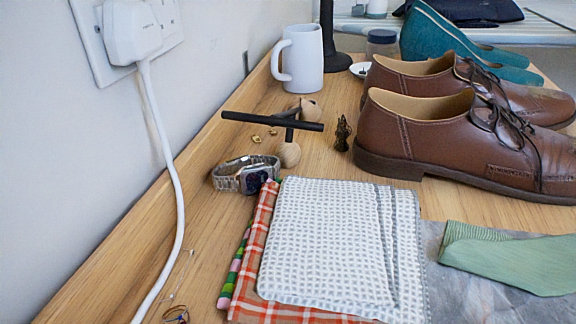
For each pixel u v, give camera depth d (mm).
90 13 269
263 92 647
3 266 226
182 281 311
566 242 336
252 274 297
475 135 387
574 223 362
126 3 280
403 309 275
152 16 297
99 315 269
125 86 323
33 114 237
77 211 281
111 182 316
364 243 318
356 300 269
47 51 243
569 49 1206
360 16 1082
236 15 572
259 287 279
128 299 298
